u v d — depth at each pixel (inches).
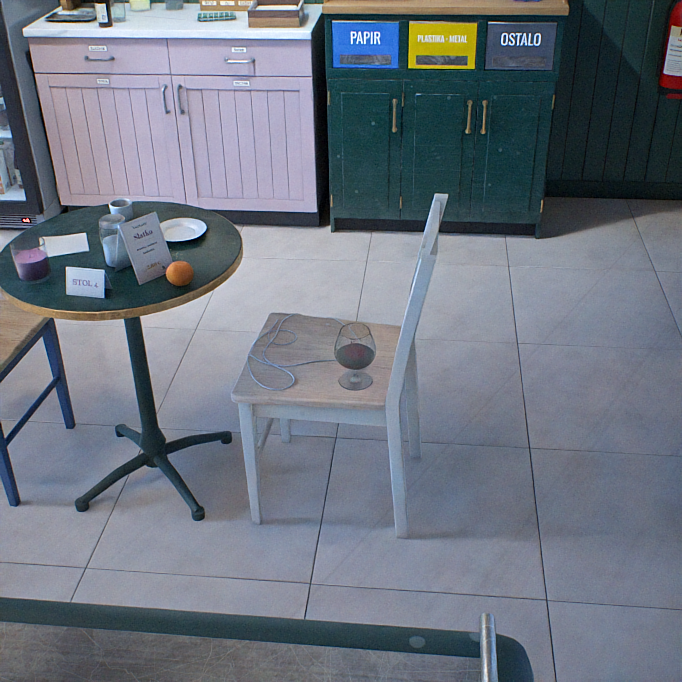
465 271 146.43
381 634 19.56
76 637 19.43
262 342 95.81
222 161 154.39
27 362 125.71
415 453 106.35
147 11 153.79
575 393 117.30
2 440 96.12
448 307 136.70
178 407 116.10
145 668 18.72
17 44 146.15
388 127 146.86
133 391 119.34
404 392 118.10
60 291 82.23
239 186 156.60
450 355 125.41
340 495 101.45
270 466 105.88
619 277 143.83
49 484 103.86
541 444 108.56
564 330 130.57
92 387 120.28
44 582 91.15
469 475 103.94
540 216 153.51
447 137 146.72
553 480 102.97
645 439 109.00
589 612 86.78
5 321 100.44
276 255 152.44
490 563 92.33
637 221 161.55
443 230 158.49
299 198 156.63
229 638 19.48
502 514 98.39
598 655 82.54
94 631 19.56
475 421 112.57
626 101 160.29
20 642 19.34
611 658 82.24
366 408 86.58
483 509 99.11
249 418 89.45
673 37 148.04
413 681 18.35
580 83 159.43
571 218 163.05
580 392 117.47
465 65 140.38
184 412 115.16
